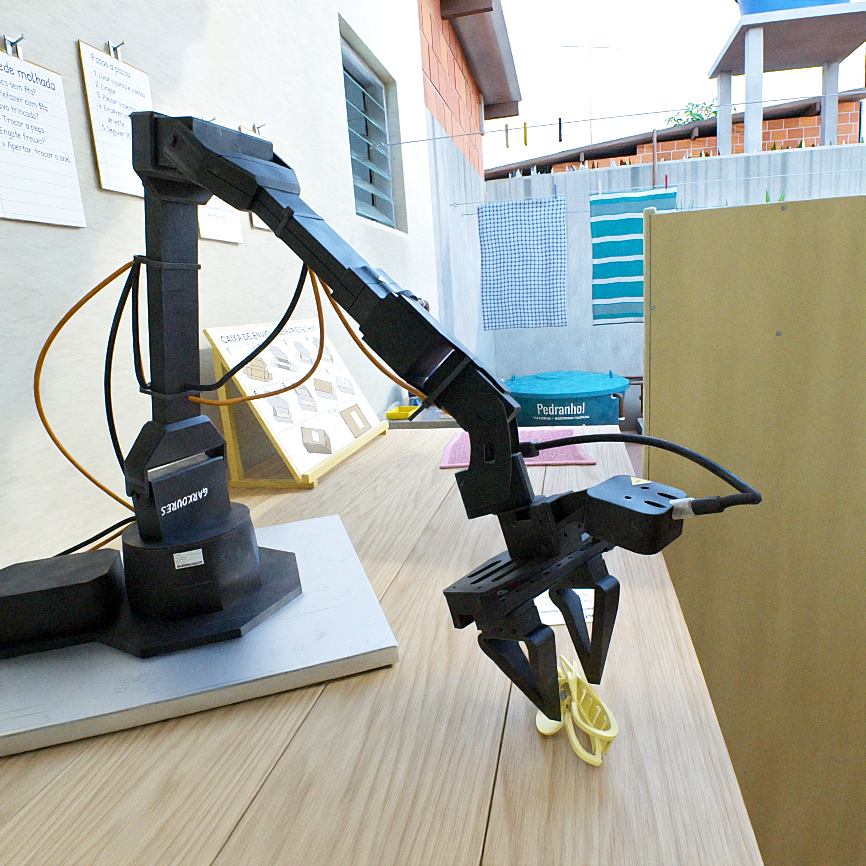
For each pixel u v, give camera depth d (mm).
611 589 396
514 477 378
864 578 832
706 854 286
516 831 311
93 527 771
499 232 3089
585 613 527
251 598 543
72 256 742
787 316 790
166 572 500
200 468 550
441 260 2901
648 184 4218
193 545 505
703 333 835
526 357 4744
